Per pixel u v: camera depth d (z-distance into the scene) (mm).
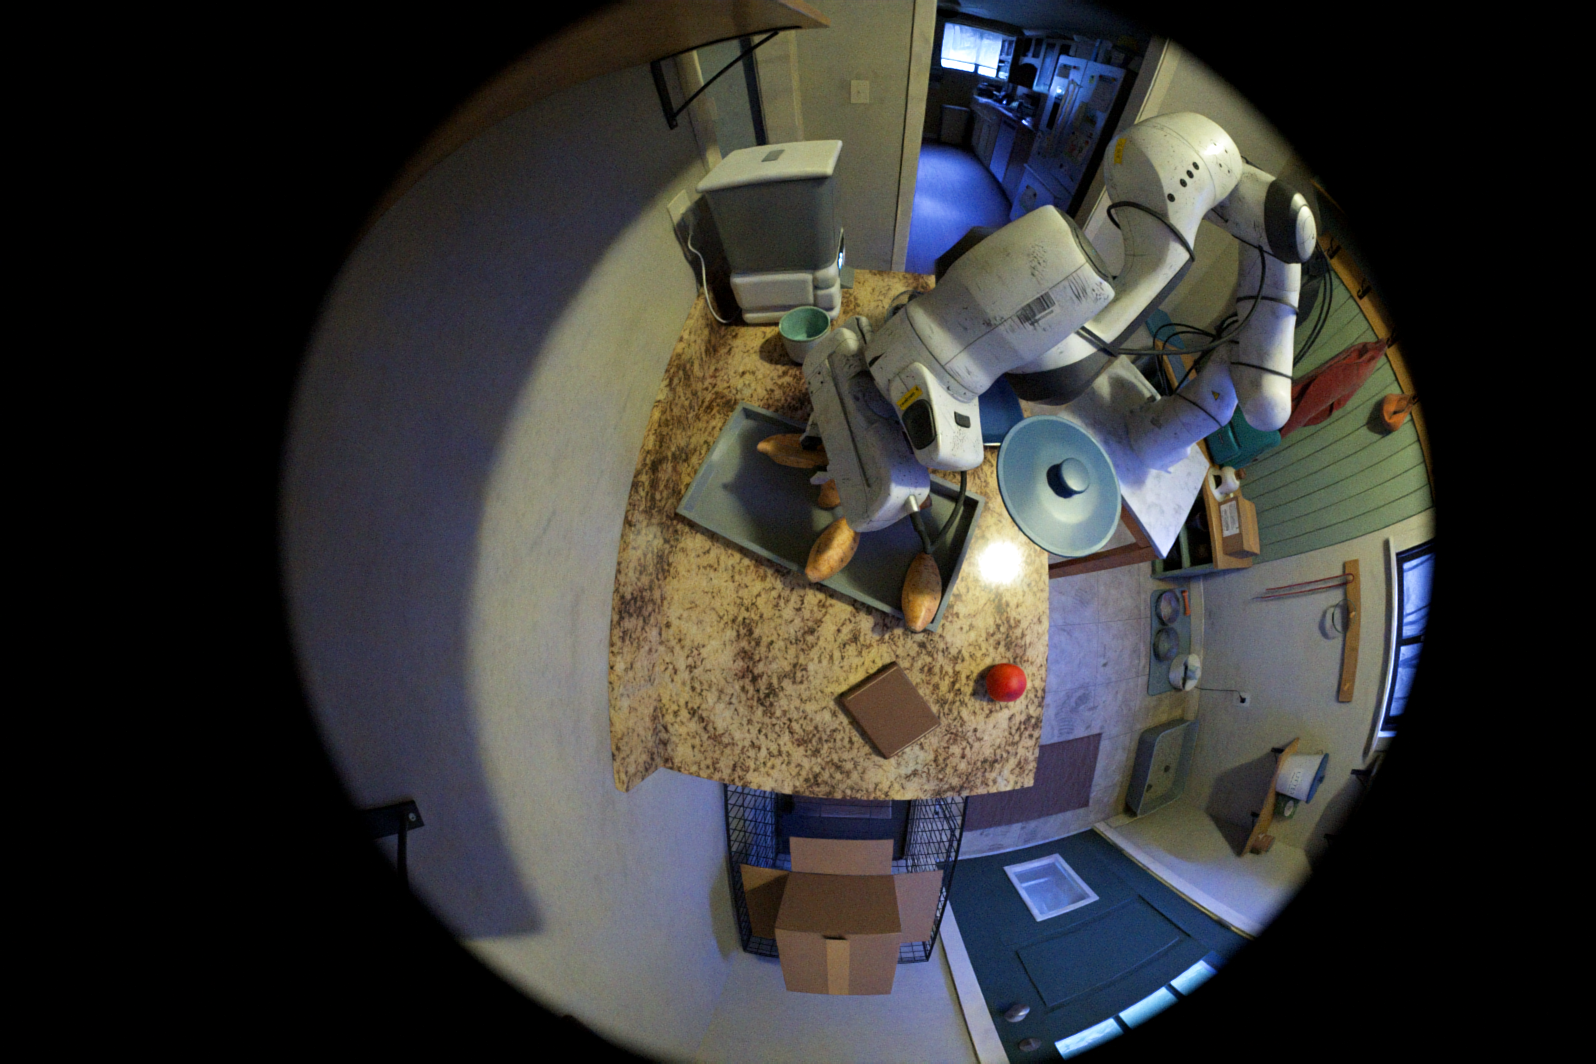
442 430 120
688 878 383
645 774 342
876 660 434
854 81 520
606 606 344
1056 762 1127
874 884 503
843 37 309
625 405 360
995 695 387
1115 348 223
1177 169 80
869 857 555
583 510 304
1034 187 1447
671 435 453
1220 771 722
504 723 161
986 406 522
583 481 301
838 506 464
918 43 315
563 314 220
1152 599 1302
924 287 603
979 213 2083
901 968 408
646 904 237
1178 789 914
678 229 357
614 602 353
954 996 252
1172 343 1195
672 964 186
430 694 93
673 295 411
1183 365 1136
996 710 413
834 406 299
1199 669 1055
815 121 712
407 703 67
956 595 455
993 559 467
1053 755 1135
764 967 383
